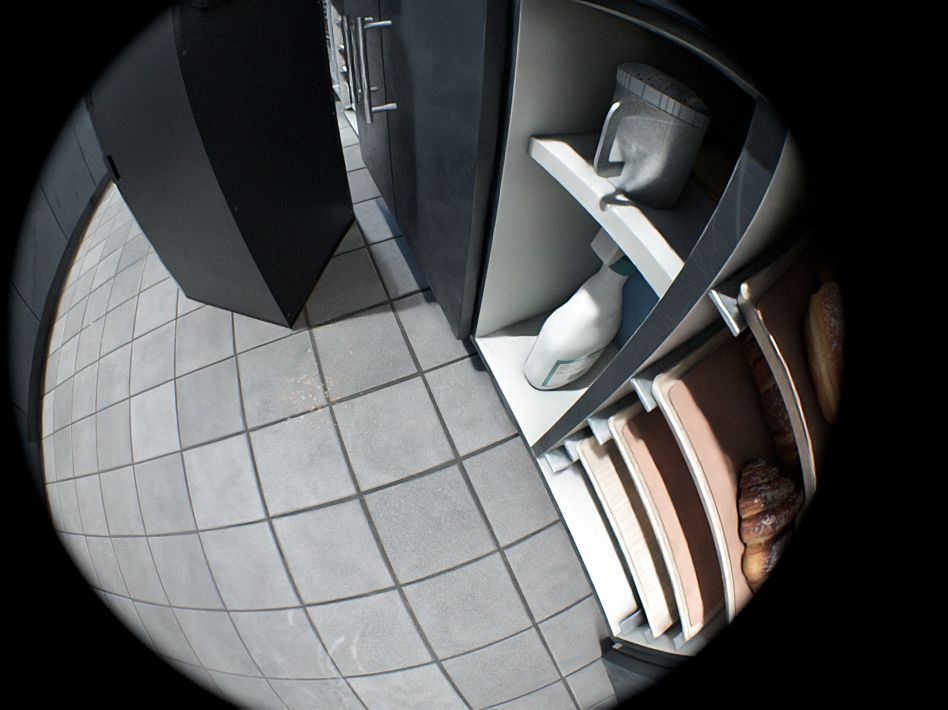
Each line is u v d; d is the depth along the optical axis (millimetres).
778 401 148
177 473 490
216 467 504
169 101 238
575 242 386
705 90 209
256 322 653
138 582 343
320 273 697
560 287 463
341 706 270
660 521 215
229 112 313
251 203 431
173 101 238
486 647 355
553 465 377
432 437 540
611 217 196
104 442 499
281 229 524
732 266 115
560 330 352
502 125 235
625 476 300
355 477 509
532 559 433
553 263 407
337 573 426
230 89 293
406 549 449
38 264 543
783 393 90
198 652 284
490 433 540
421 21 221
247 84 315
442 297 504
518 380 457
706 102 227
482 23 157
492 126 236
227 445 526
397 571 431
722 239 104
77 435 494
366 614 390
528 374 442
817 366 77
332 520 471
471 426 547
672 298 148
